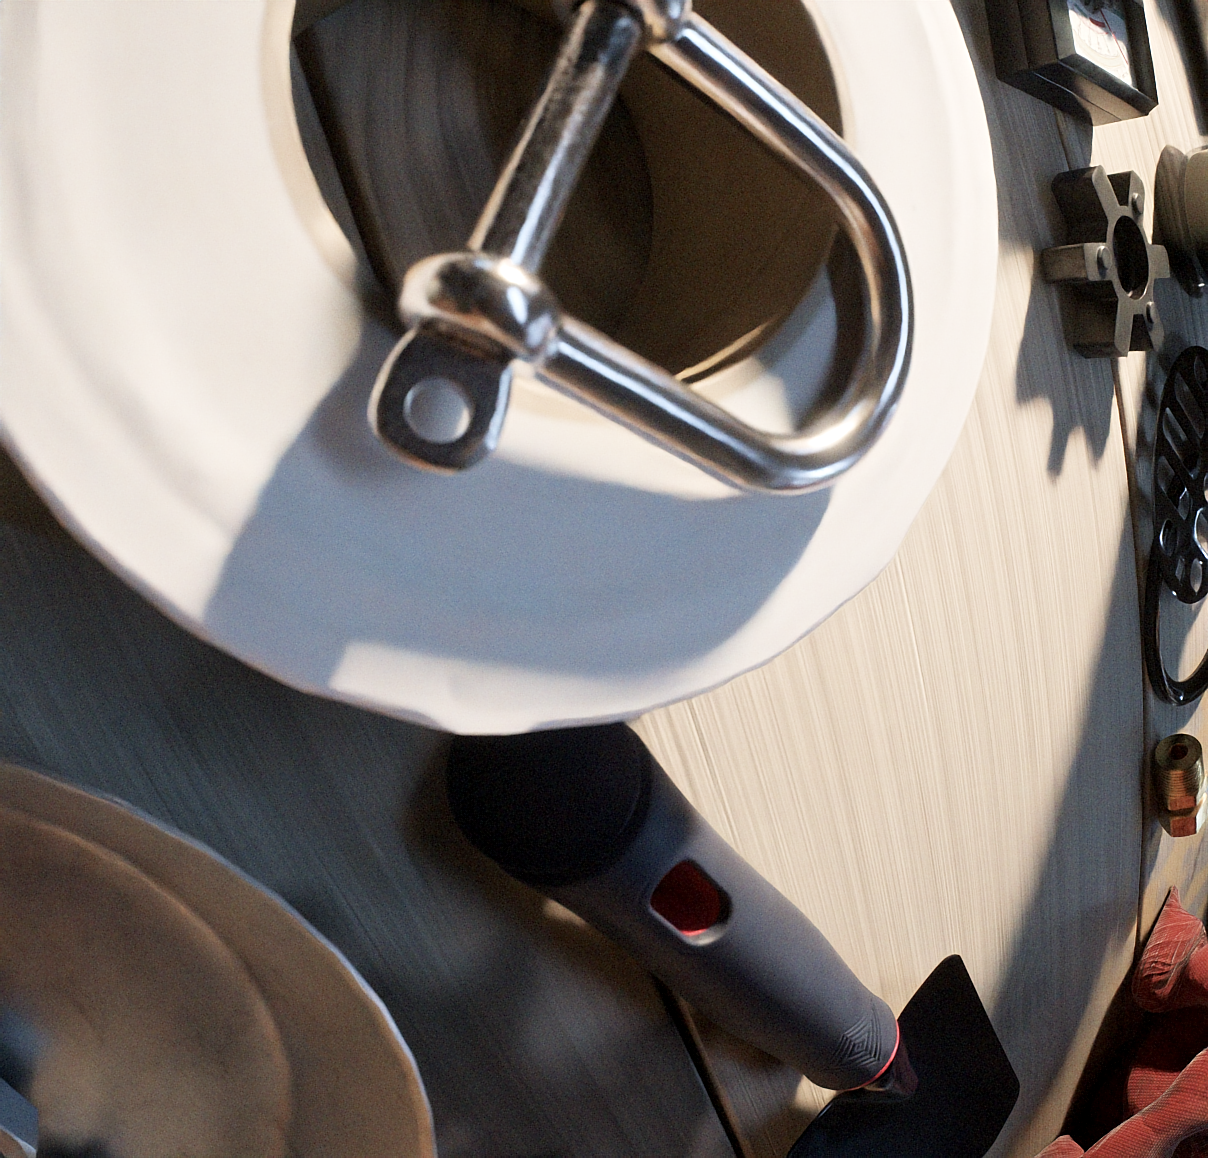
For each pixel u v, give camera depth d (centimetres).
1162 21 27.1
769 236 12.7
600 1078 17.9
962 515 21.7
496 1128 16.6
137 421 7.4
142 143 7.1
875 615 20.3
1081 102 22.0
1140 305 23.1
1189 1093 26.9
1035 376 22.9
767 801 19.3
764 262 12.7
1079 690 26.2
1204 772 29.4
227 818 13.3
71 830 10.7
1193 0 27.1
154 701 12.5
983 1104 25.0
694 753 18.0
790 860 19.9
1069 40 18.9
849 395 11.1
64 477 7.1
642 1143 18.9
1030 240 22.4
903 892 22.5
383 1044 10.9
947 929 24.1
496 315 7.5
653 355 13.5
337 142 13.3
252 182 7.7
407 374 7.9
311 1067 12.3
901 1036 22.0
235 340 7.9
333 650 8.6
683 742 17.8
